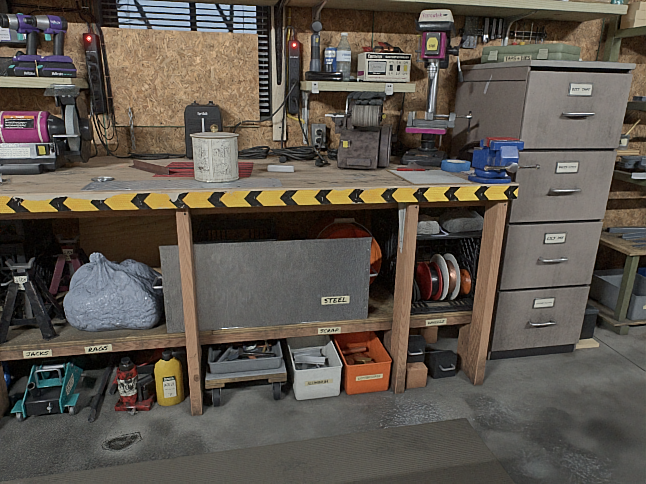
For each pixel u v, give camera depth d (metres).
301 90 2.252
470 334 2.019
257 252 1.739
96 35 2.006
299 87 2.218
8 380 1.928
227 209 1.664
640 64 2.557
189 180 1.648
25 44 1.961
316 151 2.125
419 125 2.082
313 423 1.759
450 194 1.683
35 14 1.957
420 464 1.574
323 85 2.063
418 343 1.975
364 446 1.647
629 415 1.840
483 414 1.825
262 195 1.552
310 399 1.894
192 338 1.688
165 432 1.697
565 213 2.019
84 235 2.208
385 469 1.549
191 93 2.154
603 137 1.945
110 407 1.822
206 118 2.065
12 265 1.690
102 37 2.019
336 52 2.169
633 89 2.594
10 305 1.681
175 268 1.697
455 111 2.399
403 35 2.270
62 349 1.701
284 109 2.234
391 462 1.579
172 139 2.207
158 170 1.785
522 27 2.371
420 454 1.616
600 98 1.890
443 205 1.822
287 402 1.872
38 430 1.694
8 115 1.701
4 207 1.412
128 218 2.243
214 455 1.592
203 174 1.611
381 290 2.182
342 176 1.791
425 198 1.669
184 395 1.901
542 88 1.829
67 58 1.874
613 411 1.860
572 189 1.949
